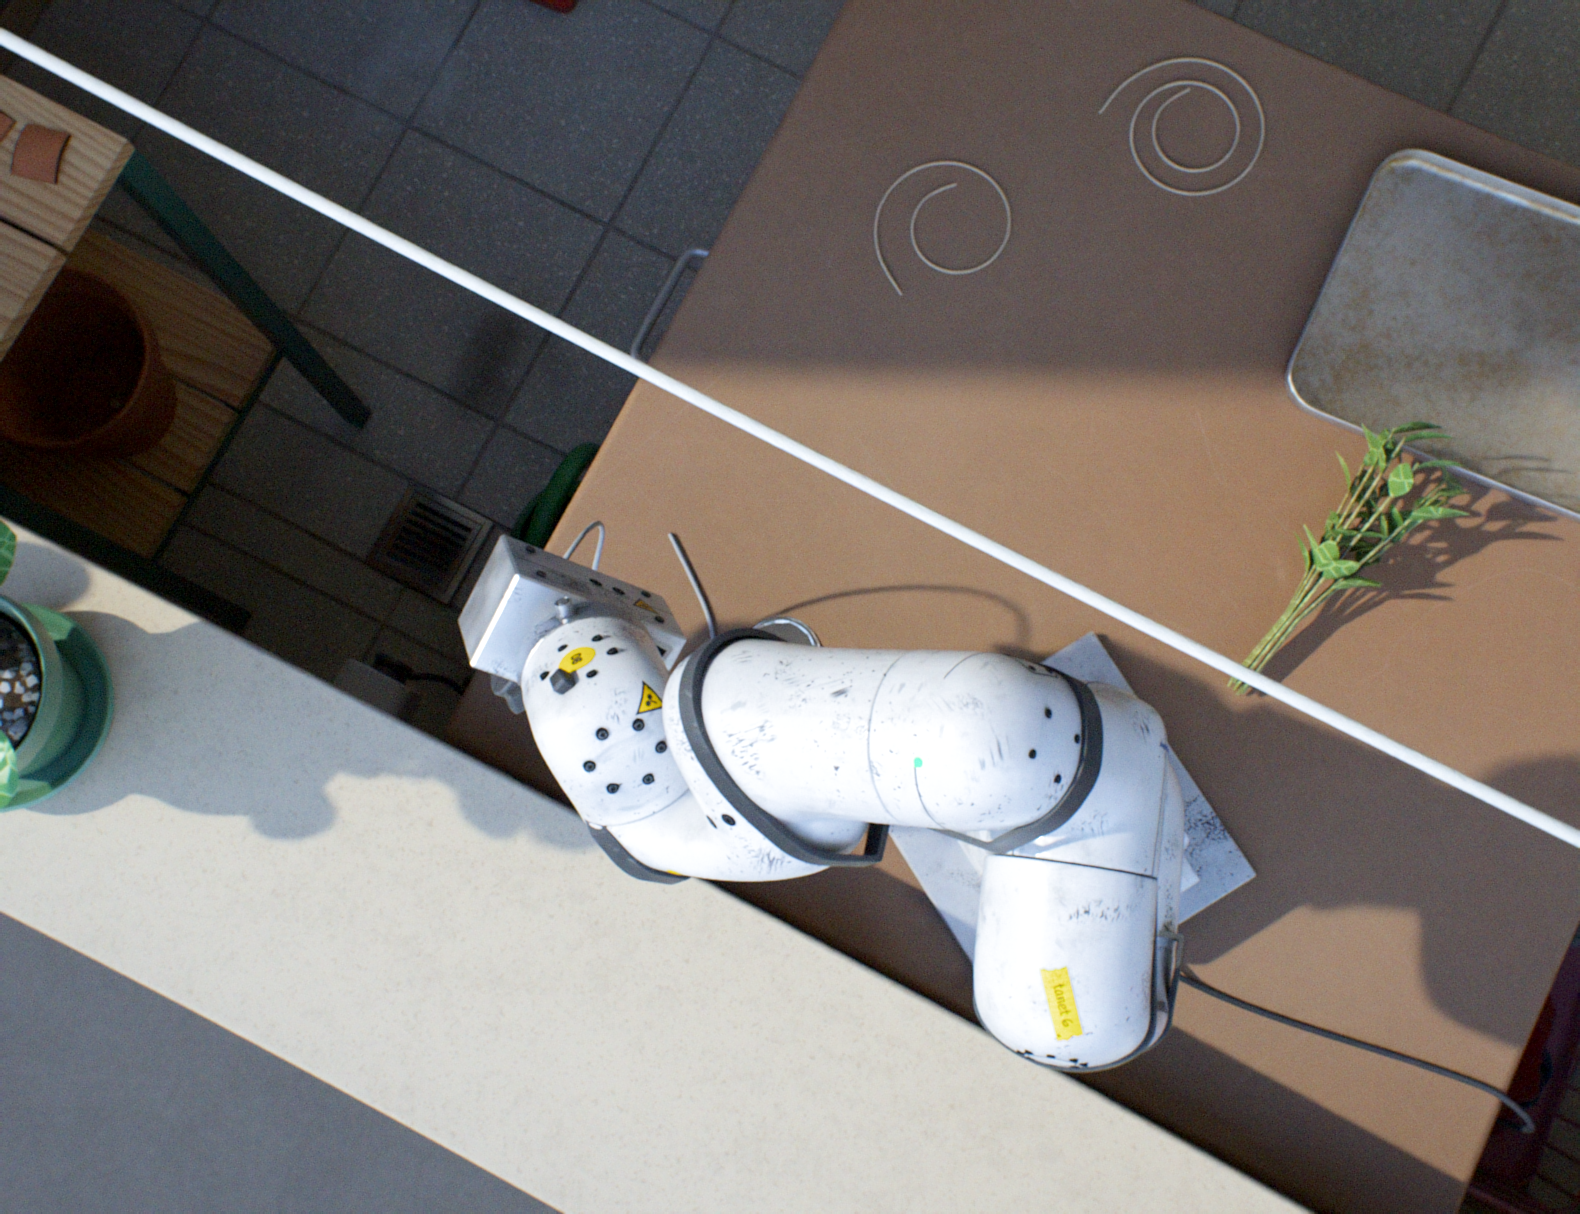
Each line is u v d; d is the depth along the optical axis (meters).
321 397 2.235
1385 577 1.285
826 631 1.282
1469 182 1.336
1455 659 1.273
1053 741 0.727
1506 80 2.294
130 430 1.814
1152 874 0.786
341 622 2.181
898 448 1.307
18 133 1.445
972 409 1.312
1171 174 1.344
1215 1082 1.221
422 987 1.121
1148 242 1.334
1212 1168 1.097
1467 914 1.241
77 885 1.136
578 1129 1.104
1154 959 0.813
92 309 1.840
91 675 1.155
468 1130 1.105
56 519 1.627
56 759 1.139
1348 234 1.315
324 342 2.248
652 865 0.889
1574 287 1.321
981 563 1.290
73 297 1.818
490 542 2.198
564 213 2.277
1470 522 1.292
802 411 1.313
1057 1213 1.093
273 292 2.261
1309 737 1.264
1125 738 0.771
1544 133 2.280
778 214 1.342
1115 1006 0.768
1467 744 1.262
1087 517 1.296
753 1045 1.112
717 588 1.289
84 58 2.321
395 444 2.223
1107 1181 1.096
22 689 1.054
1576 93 2.289
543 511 1.959
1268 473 1.300
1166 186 1.340
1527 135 2.280
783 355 1.321
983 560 1.291
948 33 1.367
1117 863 0.772
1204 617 1.281
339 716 1.154
